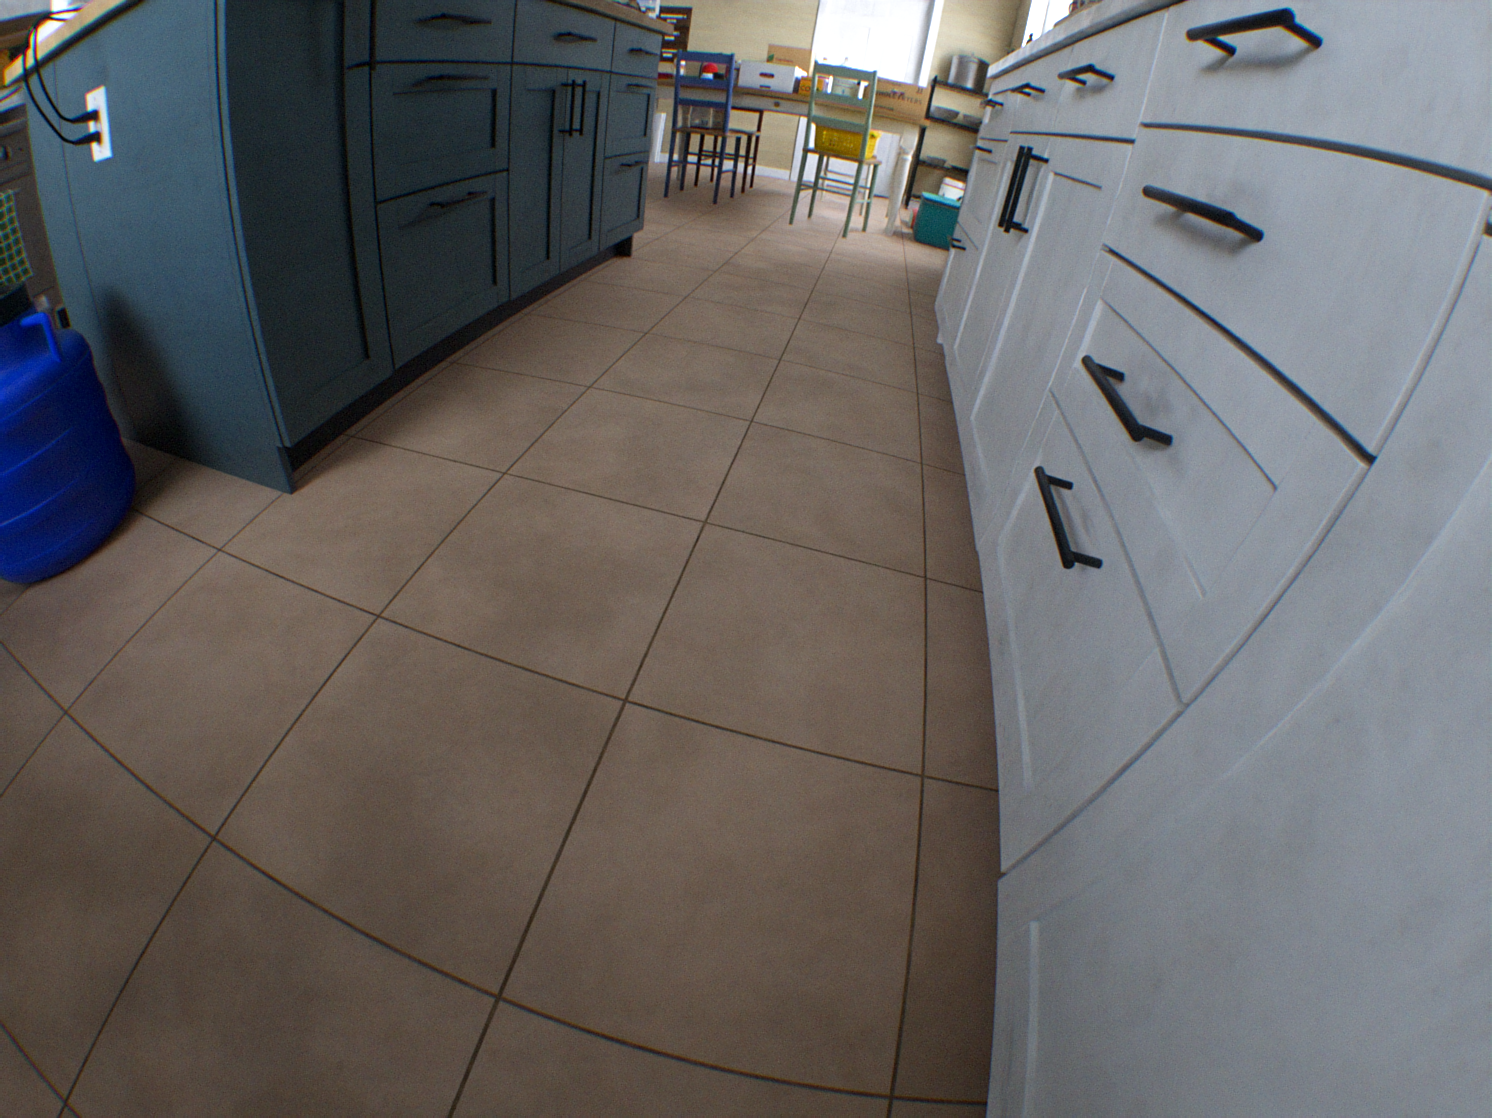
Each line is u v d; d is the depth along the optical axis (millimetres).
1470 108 97
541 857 564
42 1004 255
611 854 580
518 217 1335
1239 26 234
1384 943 121
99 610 652
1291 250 257
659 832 608
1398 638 167
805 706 761
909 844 626
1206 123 347
